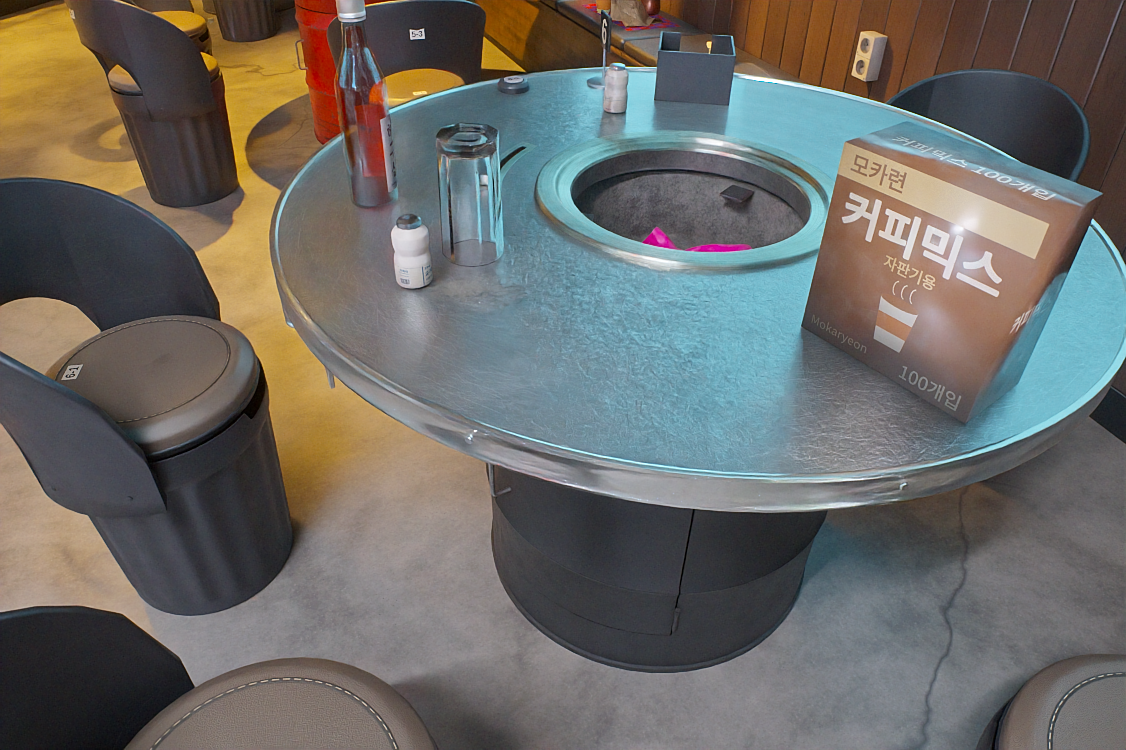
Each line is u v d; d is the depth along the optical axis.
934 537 1.504
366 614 1.346
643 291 0.867
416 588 1.392
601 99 1.364
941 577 1.428
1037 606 1.378
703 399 0.722
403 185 1.072
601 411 0.706
